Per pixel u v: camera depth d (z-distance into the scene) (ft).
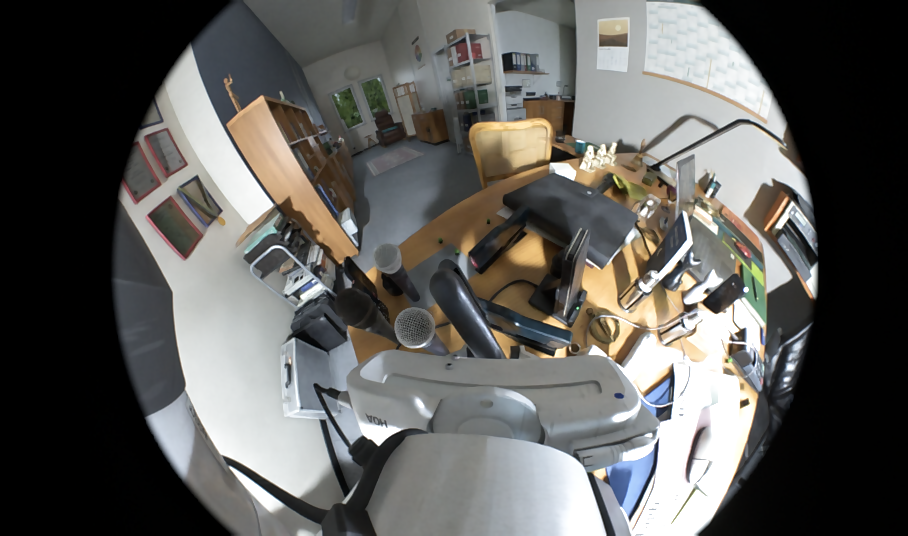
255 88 2.112
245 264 2.460
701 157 1.511
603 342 0.891
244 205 2.524
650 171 2.029
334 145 10.527
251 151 2.049
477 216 1.811
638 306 0.963
